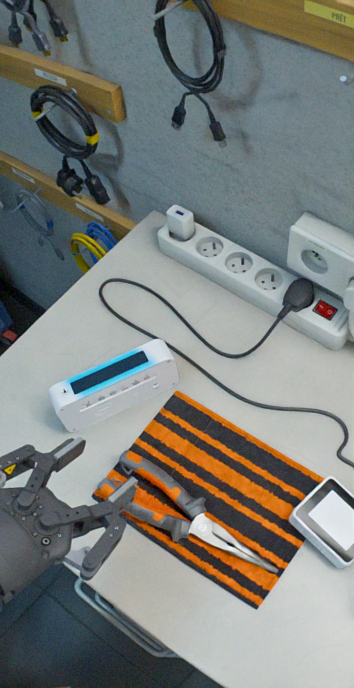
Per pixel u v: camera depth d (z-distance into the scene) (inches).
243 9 21.03
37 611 57.34
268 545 26.30
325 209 28.17
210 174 32.13
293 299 30.92
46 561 17.48
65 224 50.43
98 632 55.87
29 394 31.74
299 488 27.67
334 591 24.94
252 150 28.45
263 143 27.57
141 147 34.44
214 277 34.32
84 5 27.69
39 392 31.77
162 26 22.73
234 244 34.27
